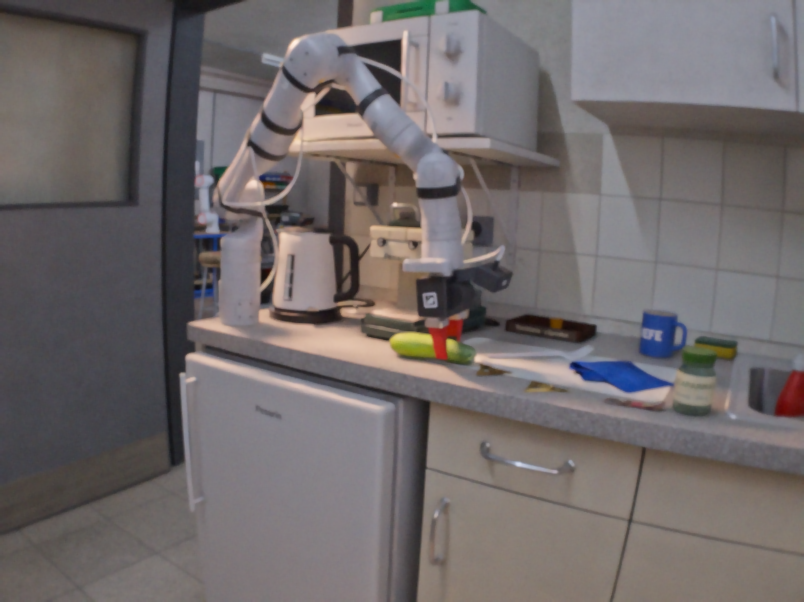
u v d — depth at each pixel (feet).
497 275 3.322
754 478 2.537
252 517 4.191
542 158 4.458
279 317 4.680
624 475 2.919
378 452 3.481
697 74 3.210
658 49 3.317
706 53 3.154
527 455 3.215
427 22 3.862
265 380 3.927
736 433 2.515
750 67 3.017
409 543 3.923
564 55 4.664
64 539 6.159
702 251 4.260
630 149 4.472
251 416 4.041
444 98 3.755
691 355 2.760
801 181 3.751
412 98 4.001
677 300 4.413
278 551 4.088
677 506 2.770
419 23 3.895
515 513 3.291
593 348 3.863
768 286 3.996
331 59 3.400
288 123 3.729
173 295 8.268
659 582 2.845
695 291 4.325
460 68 3.778
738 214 4.066
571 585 3.136
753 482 2.540
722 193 4.123
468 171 5.284
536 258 5.029
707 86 3.188
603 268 4.720
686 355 2.794
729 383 3.345
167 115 7.720
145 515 7.025
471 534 3.467
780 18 2.852
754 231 4.011
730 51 3.068
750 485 2.550
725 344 3.940
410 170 5.606
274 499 4.028
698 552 2.717
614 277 4.678
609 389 3.197
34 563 5.558
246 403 4.053
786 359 3.974
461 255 3.523
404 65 3.839
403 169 5.646
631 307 4.627
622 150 4.509
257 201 4.401
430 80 3.909
